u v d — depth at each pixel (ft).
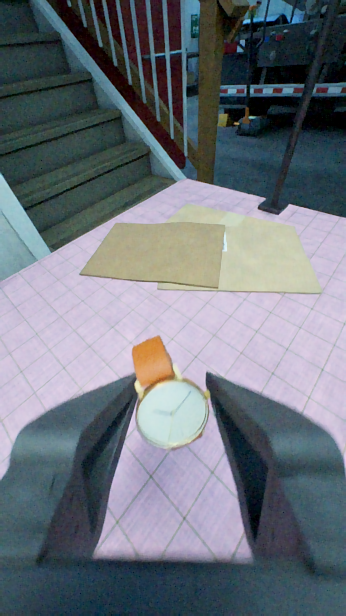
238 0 2.965
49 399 0.967
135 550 0.651
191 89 23.313
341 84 8.394
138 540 0.664
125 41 4.195
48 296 1.396
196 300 1.262
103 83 4.761
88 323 1.225
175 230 1.685
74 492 0.200
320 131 10.437
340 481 0.186
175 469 0.767
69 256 1.661
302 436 0.203
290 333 1.070
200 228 1.675
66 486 0.185
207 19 3.172
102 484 0.273
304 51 8.561
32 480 0.189
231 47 9.853
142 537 0.667
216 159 9.261
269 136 10.654
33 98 4.301
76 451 0.201
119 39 4.492
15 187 4.032
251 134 11.142
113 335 1.157
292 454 0.194
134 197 4.719
